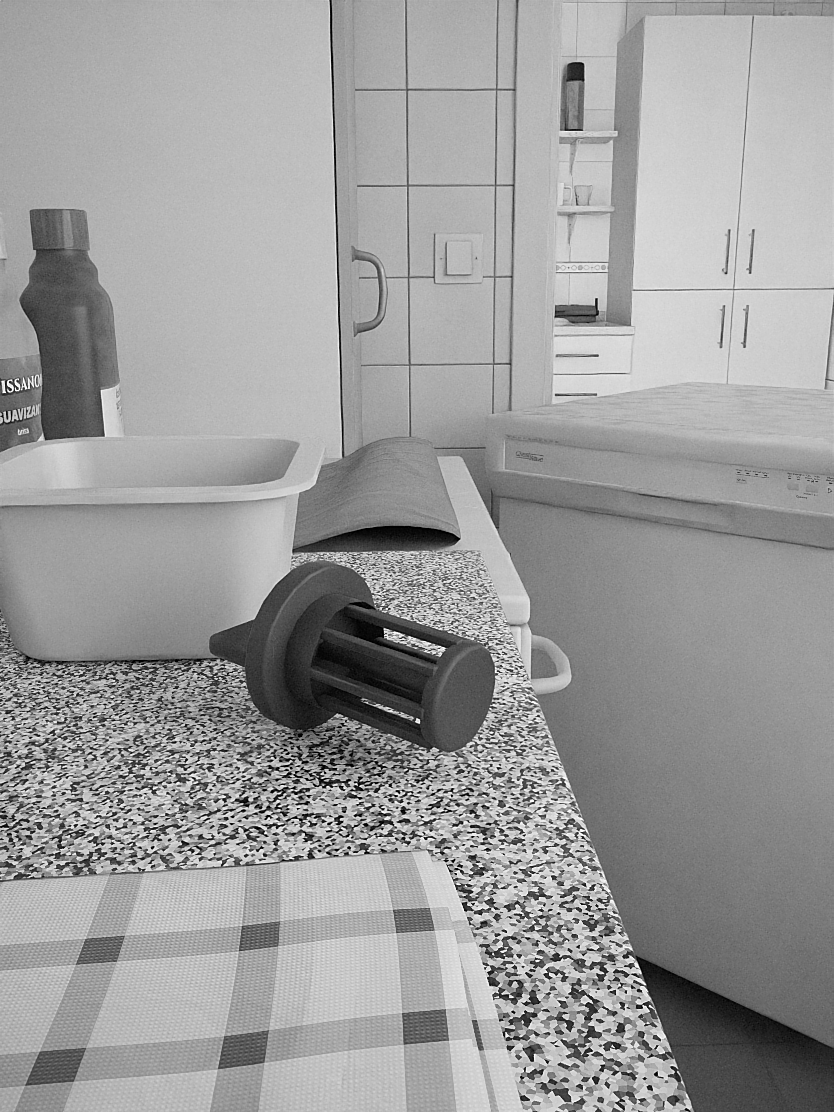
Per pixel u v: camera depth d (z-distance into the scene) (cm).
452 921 27.0
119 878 29.0
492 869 30.1
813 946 134.6
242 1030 22.8
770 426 133.5
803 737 129.5
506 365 183.9
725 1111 133.7
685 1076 139.6
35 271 103.7
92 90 121.2
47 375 102.3
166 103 121.9
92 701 42.5
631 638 143.6
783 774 132.4
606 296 436.8
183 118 122.4
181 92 121.7
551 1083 22.0
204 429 132.4
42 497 42.0
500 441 148.0
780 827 134.3
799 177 384.2
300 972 24.5
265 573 46.0
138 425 131.9
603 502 139.9
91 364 103.3
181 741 38.7
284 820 32.9
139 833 32.2
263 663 36.4
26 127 122.0
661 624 139.9
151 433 132.3
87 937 26.1
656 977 159.6
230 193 124.9
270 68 121.4
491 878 29.6
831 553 122.3
